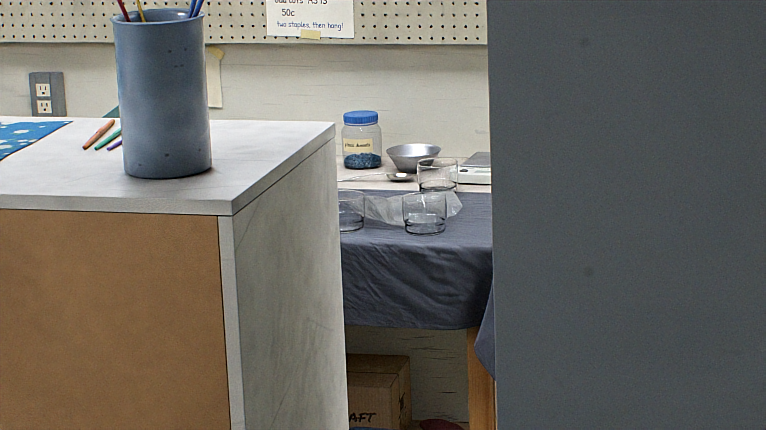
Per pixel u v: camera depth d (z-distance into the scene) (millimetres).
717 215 1432
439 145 4066
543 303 1488
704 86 1409
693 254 1445
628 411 1492
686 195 1434
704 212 1434
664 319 1465
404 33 3980
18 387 2058
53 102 4230
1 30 4225
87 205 1977
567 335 1489
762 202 1420
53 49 4248
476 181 3802
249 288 1996
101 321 2009
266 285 2052
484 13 3923
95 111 4261
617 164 1442
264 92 4141
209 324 1976
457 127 4045
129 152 2042
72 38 4185
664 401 1482
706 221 1436
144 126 2019
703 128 1418
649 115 1426
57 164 2127
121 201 1966
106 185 2017
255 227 2010
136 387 2019
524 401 1514
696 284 1451
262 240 2034
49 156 2170
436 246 3379
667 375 1476
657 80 1417
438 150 3947
